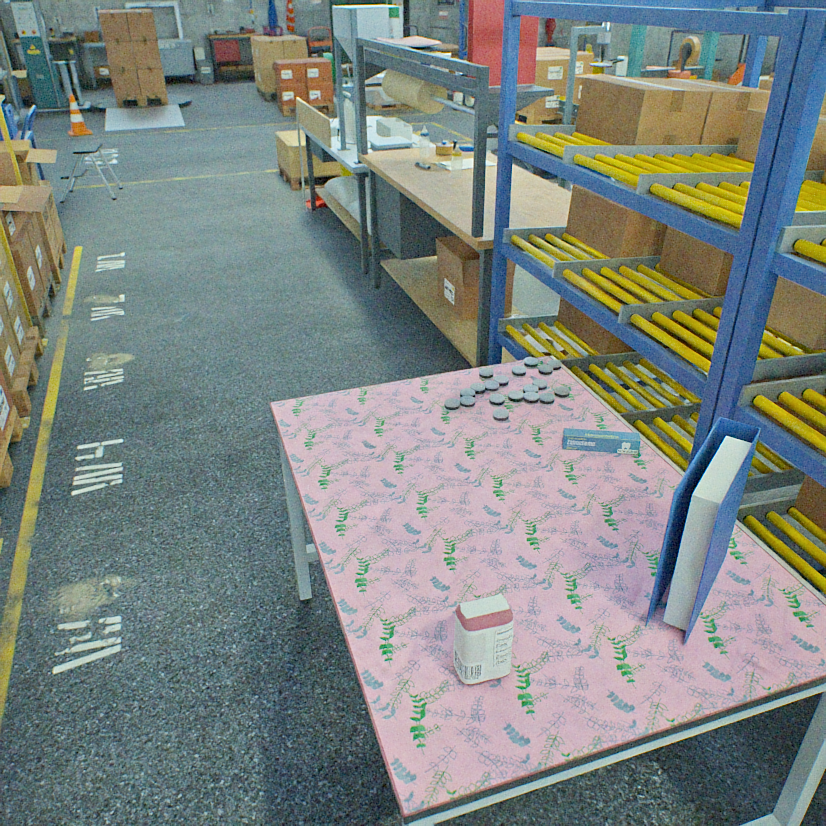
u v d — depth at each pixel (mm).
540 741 1163
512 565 1511
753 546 1550
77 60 14816
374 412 2051
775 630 1352
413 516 1653
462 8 11364
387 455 1865
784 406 2312
